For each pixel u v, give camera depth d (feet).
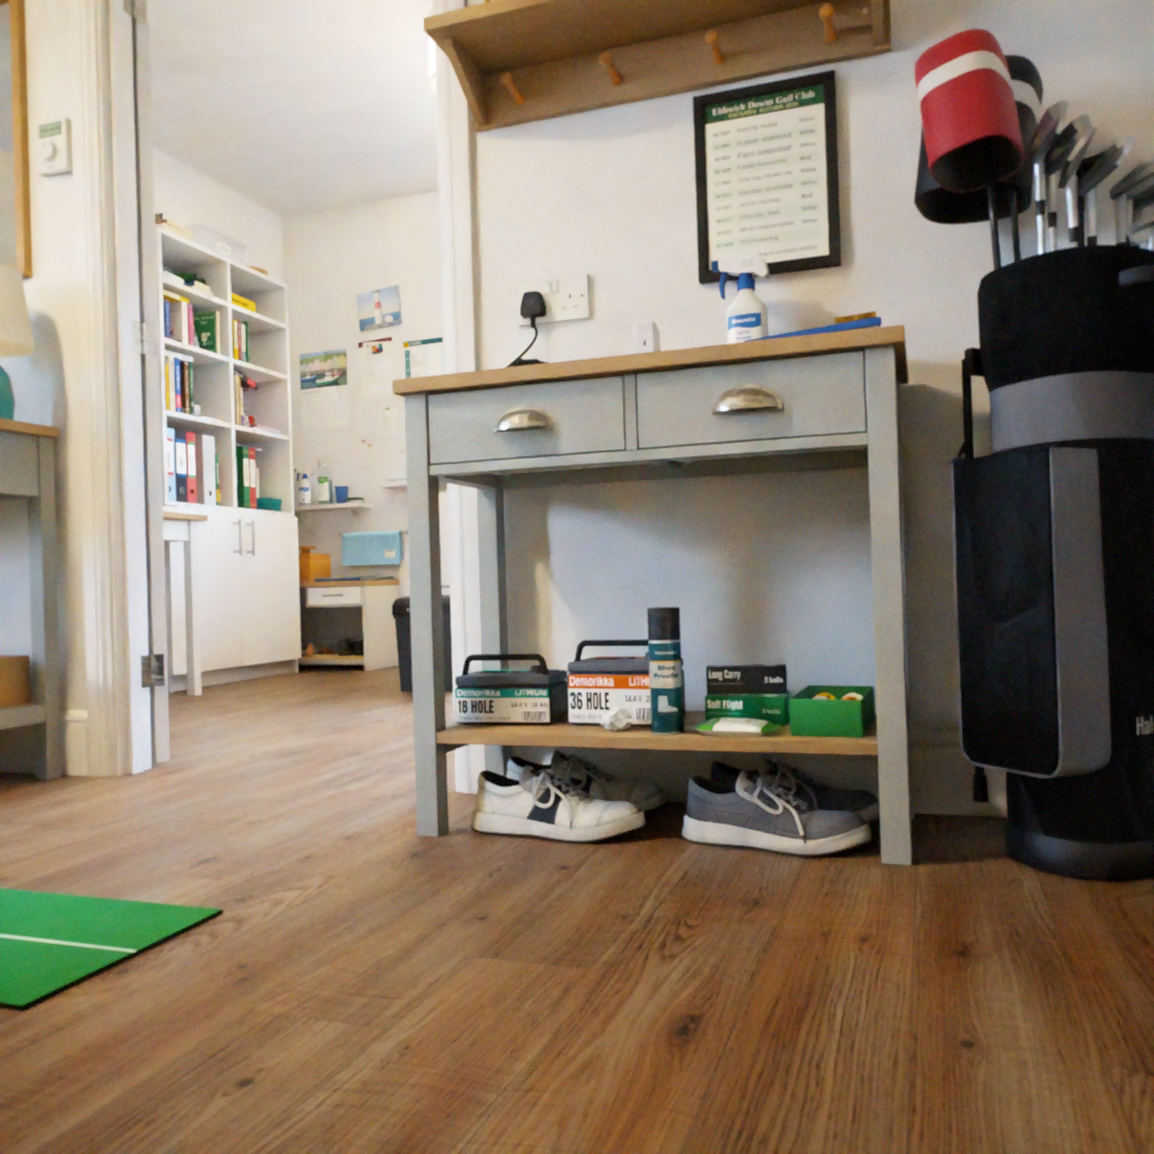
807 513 5.784
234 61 12.806
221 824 5.796
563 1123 2.478
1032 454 4.202
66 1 7.590
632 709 5.330
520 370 5.139
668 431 4.943
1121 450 4.237
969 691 4.518
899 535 4.574
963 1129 2.397
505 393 5.231
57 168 7.526
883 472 4.596
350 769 7.443
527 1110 2.544
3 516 7.811
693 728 4.977
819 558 5.762
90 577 7.464
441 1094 2.637
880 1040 2.867
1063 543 4.134
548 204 6.306
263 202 17.467
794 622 5.809
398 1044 2.934
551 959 3.561
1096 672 4.200
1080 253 4.219
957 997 3.141
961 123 4.321
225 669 14.921
